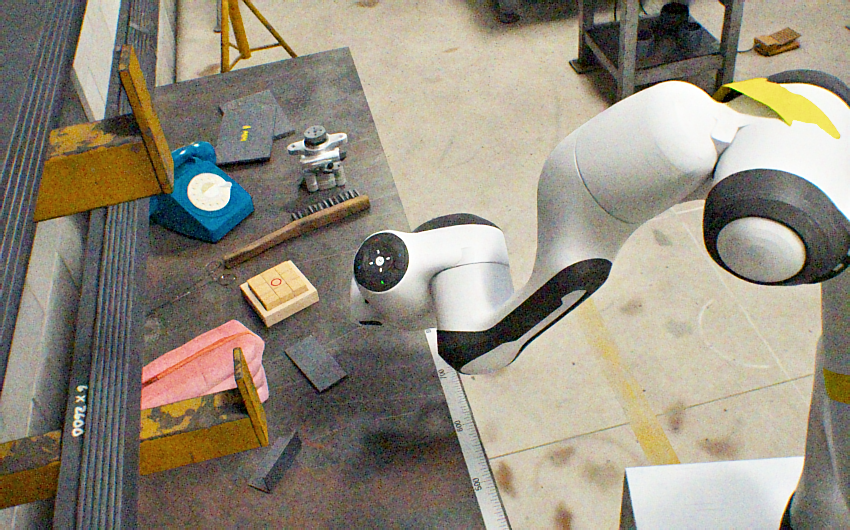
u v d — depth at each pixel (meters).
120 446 0.705
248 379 0.759
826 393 0.819
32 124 0.548
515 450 2.217
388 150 3.304
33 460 0.755
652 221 2.831
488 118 3.398
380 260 0.950
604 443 2.204
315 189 1.649
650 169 0.721
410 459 1.172
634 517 1.187
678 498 1.200
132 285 0.857
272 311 1.386
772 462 1.226
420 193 3.078
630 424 2.239
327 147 1.608
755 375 2.313
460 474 1.146
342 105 1.887
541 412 2.299
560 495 2.104
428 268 0.954
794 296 2.514
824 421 0.882
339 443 1.205
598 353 2.432
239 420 0.770
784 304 2.494
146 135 0.568
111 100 1.179
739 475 1.216
